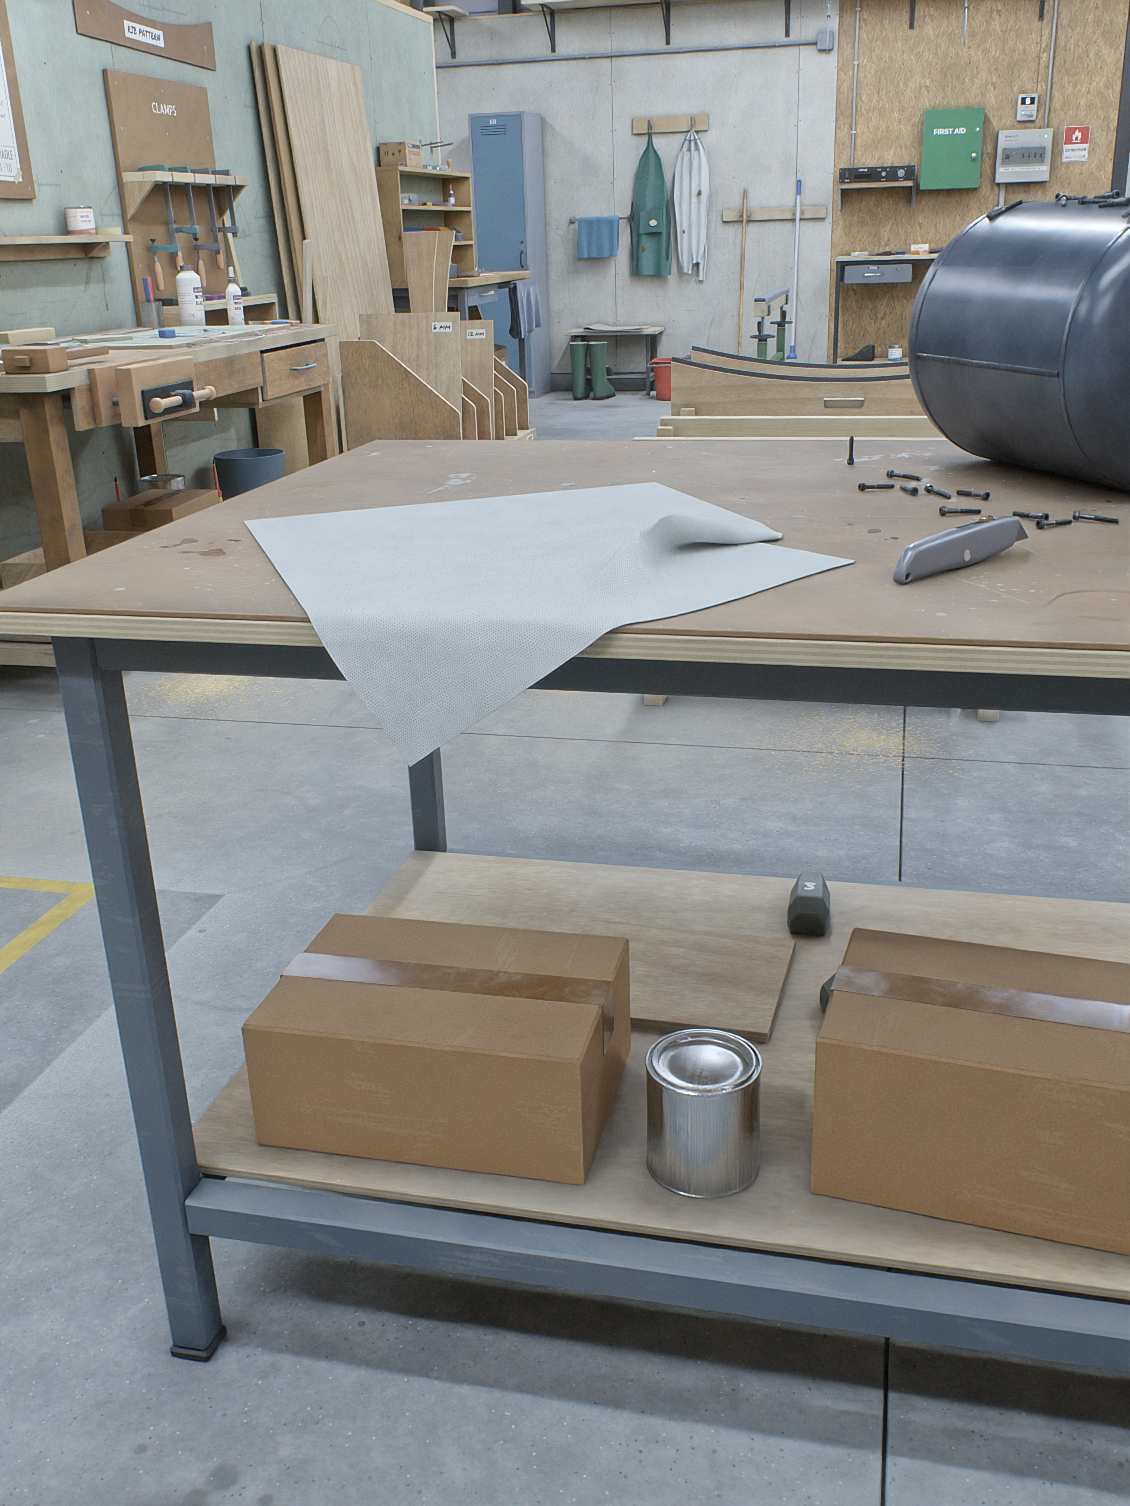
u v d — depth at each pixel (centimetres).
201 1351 138.3
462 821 264.5
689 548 118.2
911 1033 121.8
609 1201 127.7
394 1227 127.1
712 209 911.1
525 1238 125.1
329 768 293.3
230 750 305.6
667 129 898.4
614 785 279.3
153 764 298.9
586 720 317.0
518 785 280.9
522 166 886.5
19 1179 166.8
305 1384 135.5
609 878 191.4
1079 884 231.5
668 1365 136.3
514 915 181.9
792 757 290.8
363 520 134.7
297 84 574.9
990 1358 135.8
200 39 513.3
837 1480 123.2
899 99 862.7
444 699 99.5
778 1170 131.1
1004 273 135.7
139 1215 159.9
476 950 144.6
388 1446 128.2
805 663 94.1
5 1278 150.8
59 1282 149.9
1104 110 838.9
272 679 354.3
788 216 899.7
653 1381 134.4
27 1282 150.1
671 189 912.7
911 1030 122.3
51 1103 181.4
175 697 342.7
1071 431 129.3
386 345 597.3
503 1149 130.3
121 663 111.7
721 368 375.4
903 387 365.6
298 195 580.3
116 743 116.0
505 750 300.2
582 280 947.0
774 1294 118.8
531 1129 128.7
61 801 280.5
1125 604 97.7
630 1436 128.4
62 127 435.1
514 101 916.2
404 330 593.9
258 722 323.4
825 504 136.0
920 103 860.8
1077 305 124.8
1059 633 91.4
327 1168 133.6
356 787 282.6
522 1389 134.0
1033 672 90.7
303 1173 133.0
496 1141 130.2
